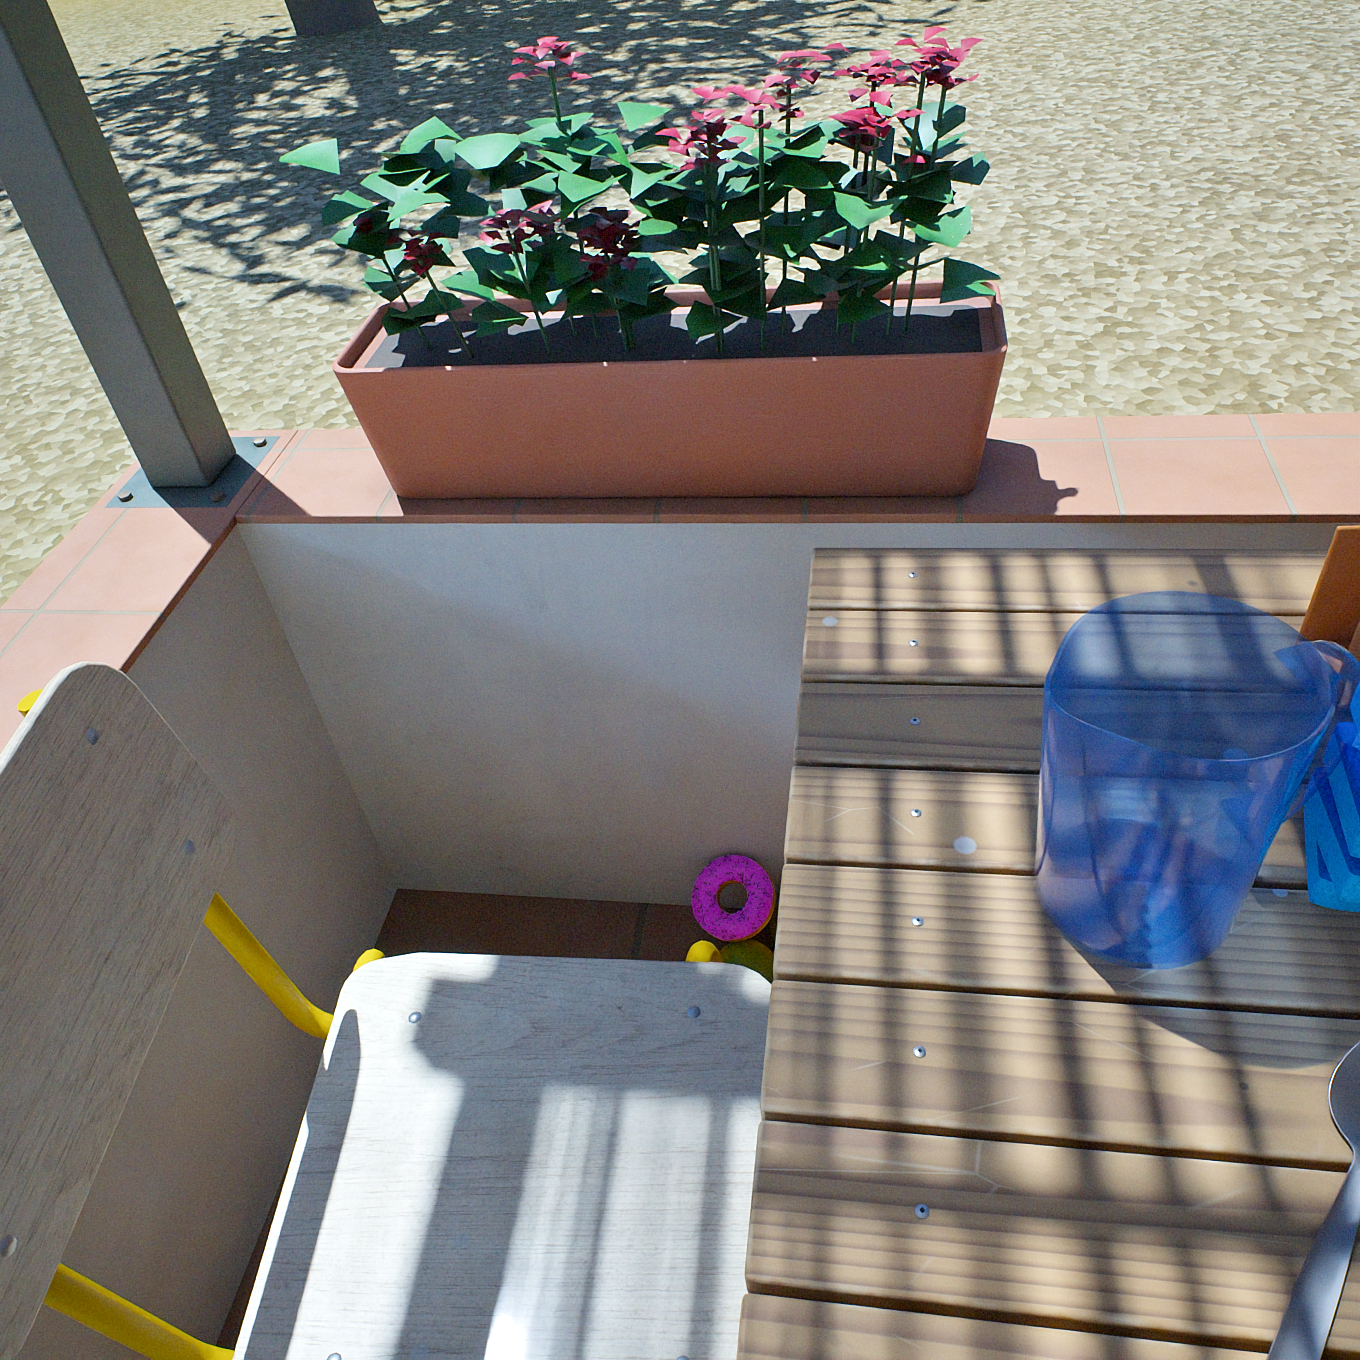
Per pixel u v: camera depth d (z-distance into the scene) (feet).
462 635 3.955
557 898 4.970
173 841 2.428
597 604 3.768
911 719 2.227
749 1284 1.508
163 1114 3.436
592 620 3.820
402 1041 2.831
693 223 3.045
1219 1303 1.420
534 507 3.566
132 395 3.638
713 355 3.271
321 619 4.000
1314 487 3.235
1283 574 2.444
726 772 4.250
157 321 3.554
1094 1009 1.733
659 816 4.484
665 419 3.292
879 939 1.864
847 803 2.088
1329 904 1.812
